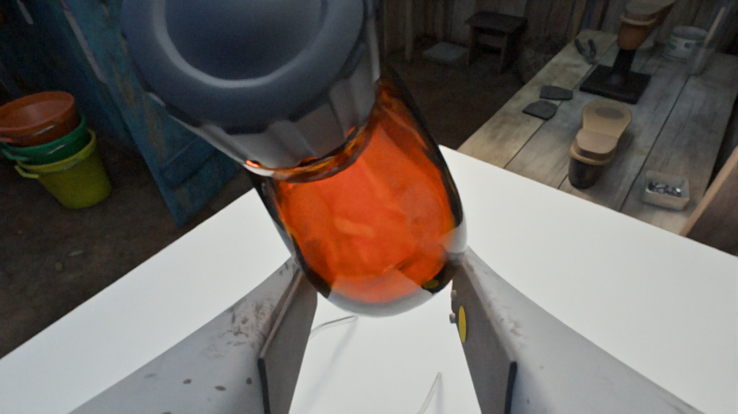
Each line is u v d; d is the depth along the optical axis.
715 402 0.414
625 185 0.845
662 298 0.503
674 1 1.056
